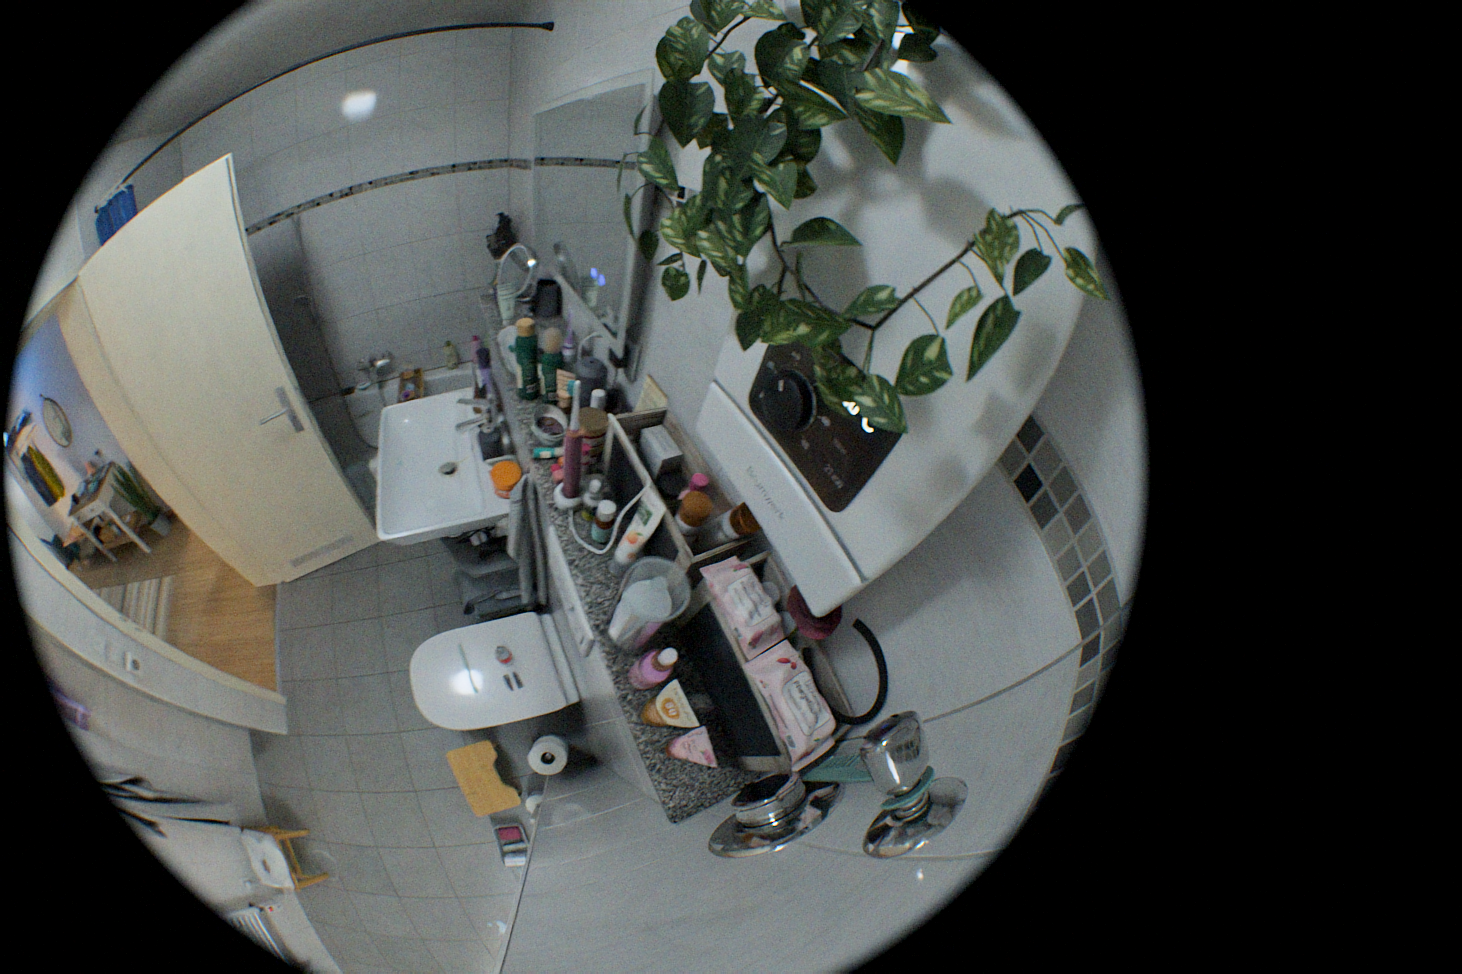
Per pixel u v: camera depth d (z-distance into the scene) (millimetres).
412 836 886
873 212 122
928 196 82
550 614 1300
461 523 1005
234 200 504
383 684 1377
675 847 230
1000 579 128
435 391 2076
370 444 2120
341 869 632
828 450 216
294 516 1406
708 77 242
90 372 347
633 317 642
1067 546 63
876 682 256
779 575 403
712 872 151
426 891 677
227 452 997
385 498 1070
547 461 688
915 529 152
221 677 803
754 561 416
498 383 1273
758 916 68
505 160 1298
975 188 50
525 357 712
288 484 1287
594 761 1235
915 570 221
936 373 92
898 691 223
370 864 712
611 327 650
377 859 745
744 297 210
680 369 559
